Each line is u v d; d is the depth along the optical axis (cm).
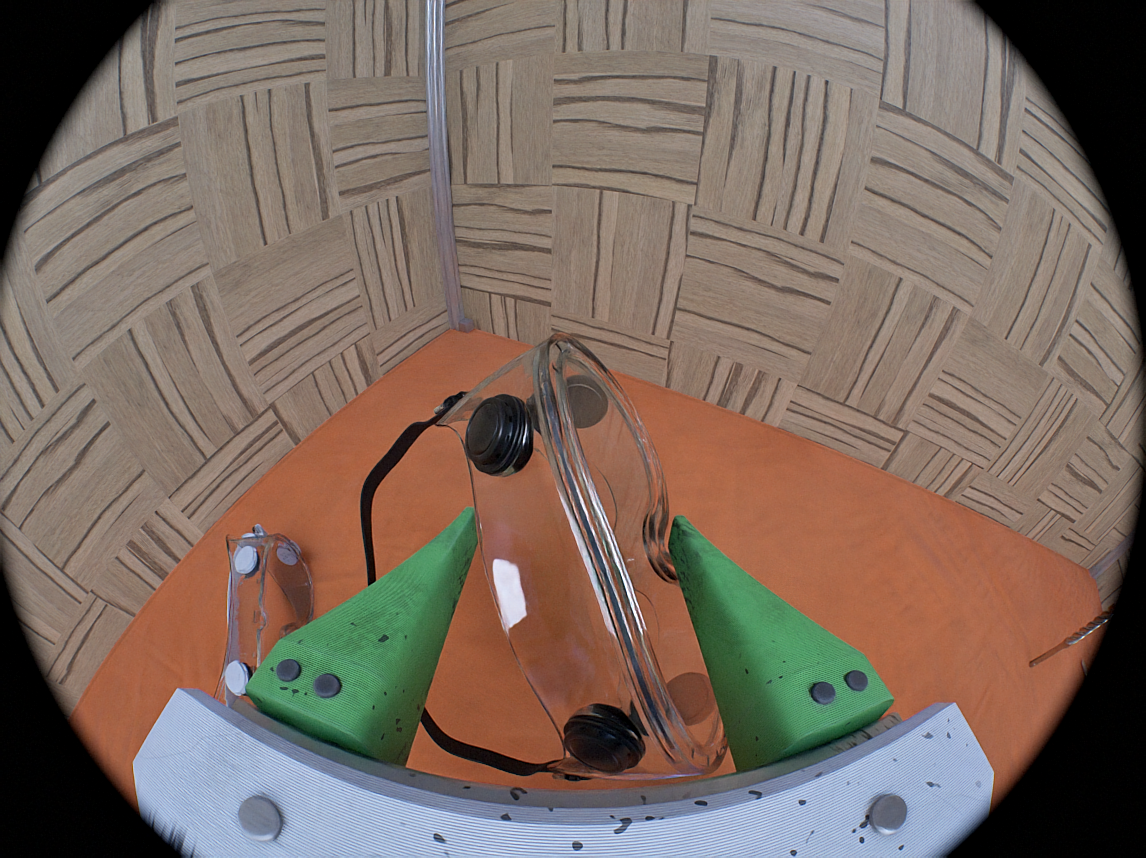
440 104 35.4
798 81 19.1
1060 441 16.2
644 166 32.3
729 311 37.9
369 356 46.0
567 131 33.1
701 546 8.6
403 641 5.1
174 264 18.1
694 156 29.3
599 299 45.4
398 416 43.3
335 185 30.8
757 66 20.0
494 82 31.7
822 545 30.1
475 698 21.1
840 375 34.6
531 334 54.4
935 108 12.4
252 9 9.5
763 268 33.0
